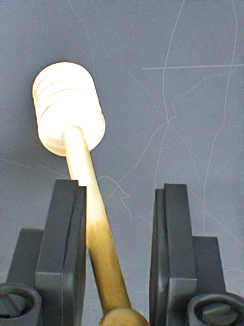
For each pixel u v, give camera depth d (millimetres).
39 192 261
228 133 260
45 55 226
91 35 225
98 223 178
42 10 217
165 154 260
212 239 157
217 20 230
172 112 249
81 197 158
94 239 174
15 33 220
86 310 306
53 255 135
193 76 242
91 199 186
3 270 282
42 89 224
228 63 241
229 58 240
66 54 228
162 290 133
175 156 262
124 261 291
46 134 214
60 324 131
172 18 226
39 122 218
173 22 227
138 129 251
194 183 272
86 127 215
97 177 261
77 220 149
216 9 227
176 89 244
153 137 255
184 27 229
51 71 227
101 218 180
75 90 215
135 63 234
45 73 227
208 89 246
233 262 304
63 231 143
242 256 303
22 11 216
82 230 155
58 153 219
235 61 241
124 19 224
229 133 260
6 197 259
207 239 157
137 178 265
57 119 211
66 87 218
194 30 231
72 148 204
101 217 181
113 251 172
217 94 248
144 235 284
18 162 251
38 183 258
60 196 156
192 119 253
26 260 147
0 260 278
